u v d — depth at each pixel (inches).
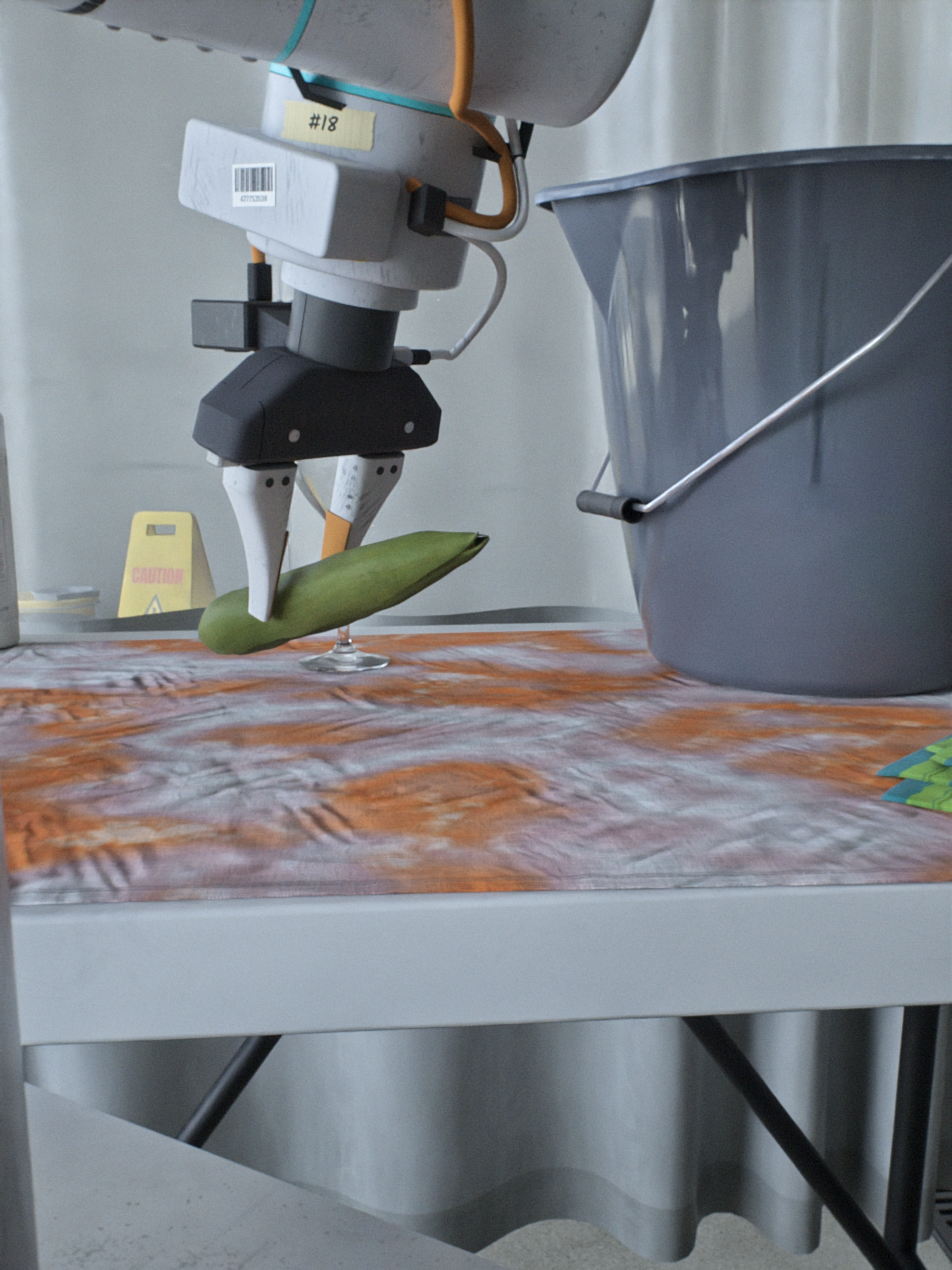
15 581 34.08
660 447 26.81
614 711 25.91
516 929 16.05
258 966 15.87
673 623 28.19
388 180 19.52
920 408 24.32
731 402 25.22
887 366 24.07
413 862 17.20
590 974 16.24
